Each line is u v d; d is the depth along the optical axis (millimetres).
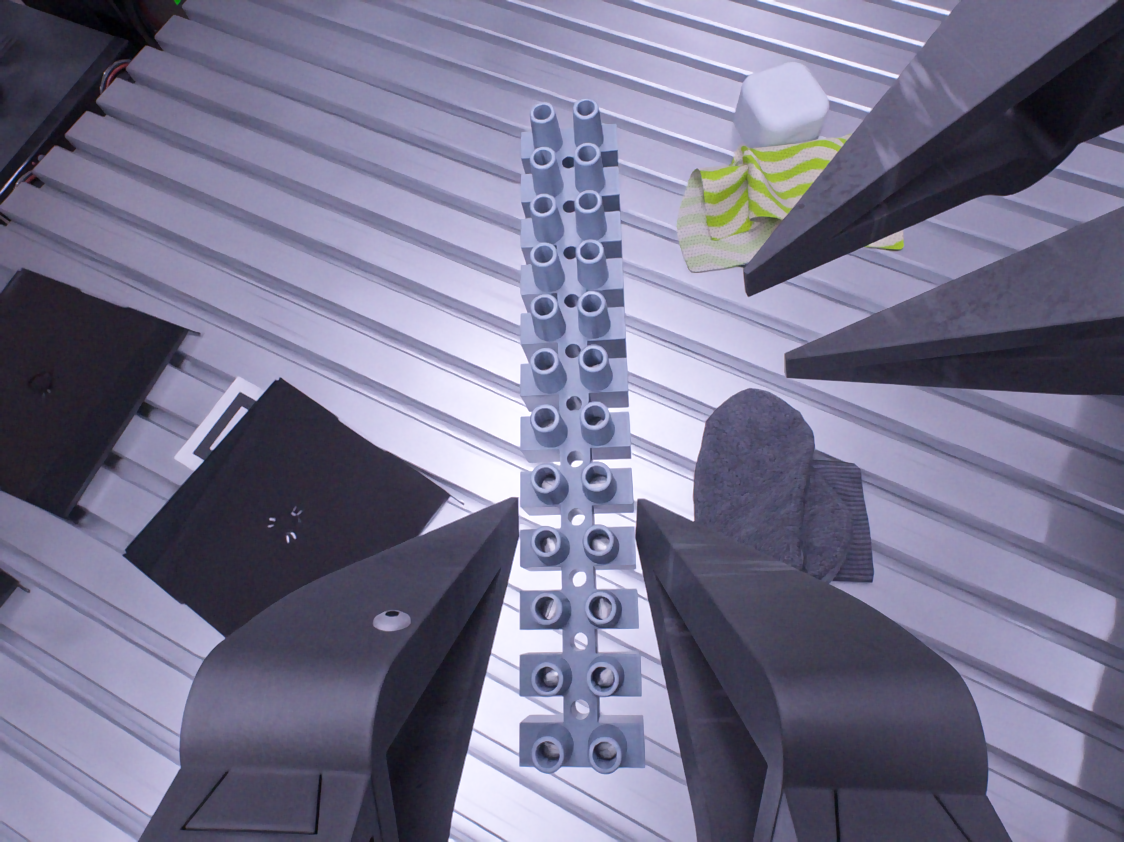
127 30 1117
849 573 338
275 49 514
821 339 129
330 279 427
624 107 461
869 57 464
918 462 363
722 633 85
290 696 69
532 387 149
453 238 432
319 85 485
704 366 390
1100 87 130
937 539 348
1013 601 336
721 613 85
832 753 66
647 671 346
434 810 96
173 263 438
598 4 497
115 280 436
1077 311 106
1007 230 410
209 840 63
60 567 371
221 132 475
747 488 351
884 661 72
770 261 138
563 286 155
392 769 100
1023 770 321
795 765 66
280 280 429
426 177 451
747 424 368
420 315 414
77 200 477
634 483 368
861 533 341
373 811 70
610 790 317
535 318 142
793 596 89
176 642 353
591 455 147
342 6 512
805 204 134
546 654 133
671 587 113
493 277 420
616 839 310
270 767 69
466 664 113
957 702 67
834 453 367
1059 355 126
